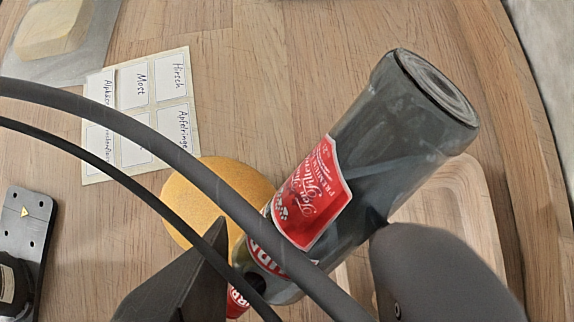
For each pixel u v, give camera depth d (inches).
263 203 11.00
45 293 12.48
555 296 9.62
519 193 12.36
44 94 5.10
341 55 15.51
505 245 12.50
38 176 14.23
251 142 14.33
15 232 12.96
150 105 15.04
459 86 14.83
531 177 11.49
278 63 15.49
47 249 13.02
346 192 5.43
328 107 14.70
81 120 15.03
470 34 14.98
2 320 11.61
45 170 14.31
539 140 10.93
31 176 14.24
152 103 15.06
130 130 5.47
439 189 13.07
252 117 14.69
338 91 14.93
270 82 15.19
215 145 14.35
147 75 15.51
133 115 14.88
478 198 12.18
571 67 9.89
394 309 5.35
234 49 15.83
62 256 13.02
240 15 16.48
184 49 15.92
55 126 15.01
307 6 16.50
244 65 15.52
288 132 14.41
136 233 13.29
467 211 12.62
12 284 10.87
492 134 14.04
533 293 11.04
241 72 15.41
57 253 13.06
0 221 13.13
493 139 13.97
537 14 11.19
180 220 4.68
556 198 10.21
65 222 13.50
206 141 14.42
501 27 12.54
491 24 13.01
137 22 16.72
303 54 15.59
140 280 12.68
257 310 3.99
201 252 4.47
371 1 16.51
